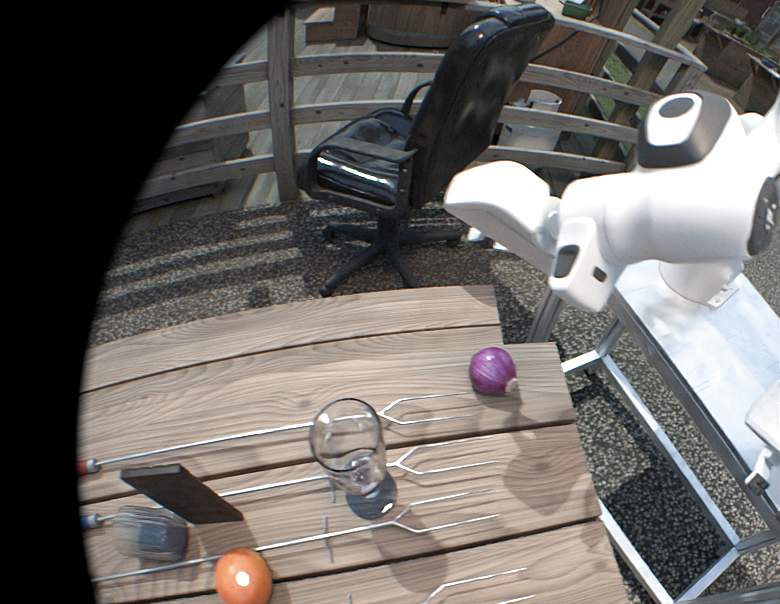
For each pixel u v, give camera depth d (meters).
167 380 0.514
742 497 1.741
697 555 1.539
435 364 0.575
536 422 0.622
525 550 0.543
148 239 0.764
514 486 0.570
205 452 0.351
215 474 0.354
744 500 1.740
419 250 1.463
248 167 0.946
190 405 0.350
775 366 0.910
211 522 0.329
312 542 0.405
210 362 0.596
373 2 0.650
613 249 0.338
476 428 0.573
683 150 0.281
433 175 0.896
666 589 1.430
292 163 1.063
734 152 0.285
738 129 0.290
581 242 0.327
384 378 0.528
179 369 0.543
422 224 1.514
